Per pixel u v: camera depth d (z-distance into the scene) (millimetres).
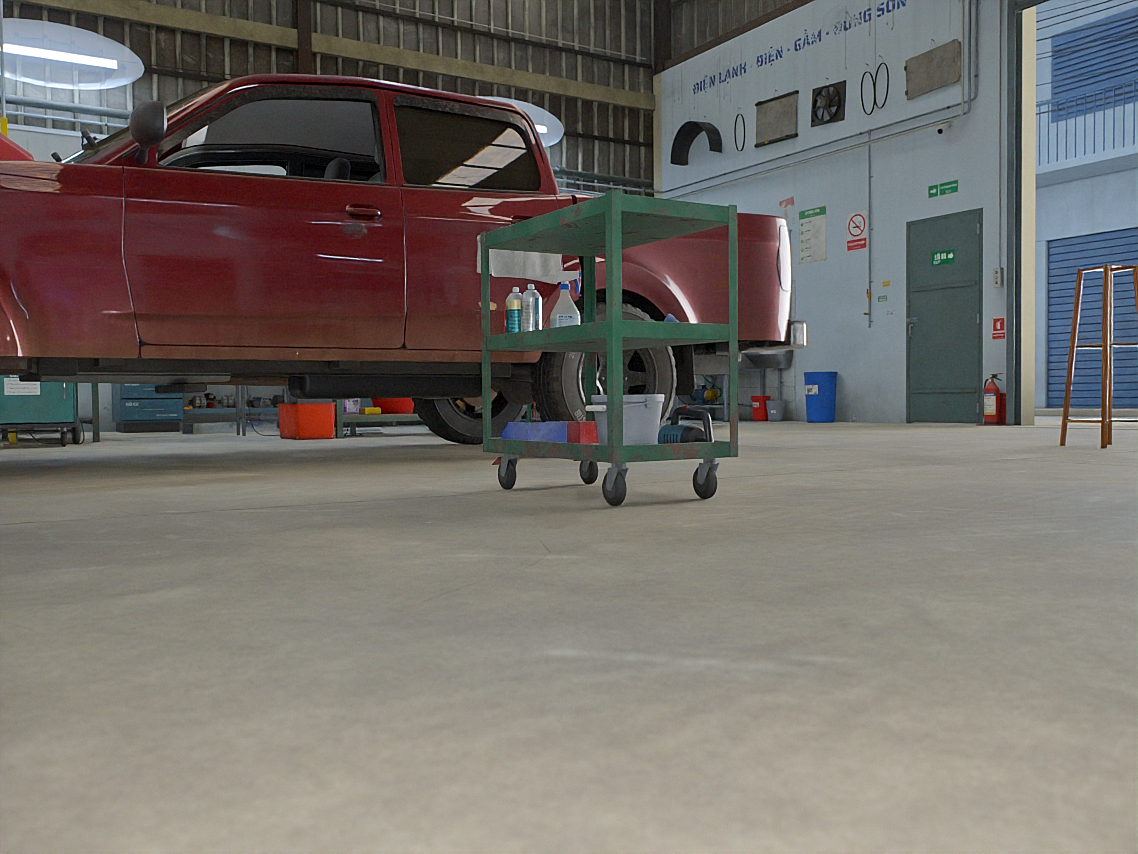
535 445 2943
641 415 2681
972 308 9579
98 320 3840
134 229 3880
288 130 5424
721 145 12481
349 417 7754
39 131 9709
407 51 11724
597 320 4971
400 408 8061
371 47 11495
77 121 9886
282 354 4211
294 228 4179
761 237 5544
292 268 4177
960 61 9581
